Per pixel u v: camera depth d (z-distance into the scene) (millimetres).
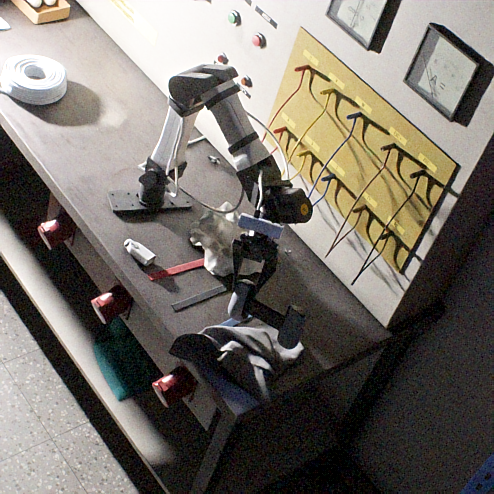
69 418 2601
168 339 1911
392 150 1879
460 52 1674
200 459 2361
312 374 1909
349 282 2111
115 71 2516
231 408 1793
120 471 2520
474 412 2190
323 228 2129
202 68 1895
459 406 2225
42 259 2721
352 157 1978
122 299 2119
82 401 2655
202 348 1882
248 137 1846
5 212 2821
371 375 2347
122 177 2203
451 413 2254
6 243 2729
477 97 1675
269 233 1789
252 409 1806
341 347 1986
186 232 2122
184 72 1871
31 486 2415
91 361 2498
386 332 2055
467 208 1843
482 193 1838
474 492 1616
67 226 2245
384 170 1913
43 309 2584
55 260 2731
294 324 1819
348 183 2012
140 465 2551
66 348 2516
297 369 1909
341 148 1997
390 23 1788
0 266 2945
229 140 1867
